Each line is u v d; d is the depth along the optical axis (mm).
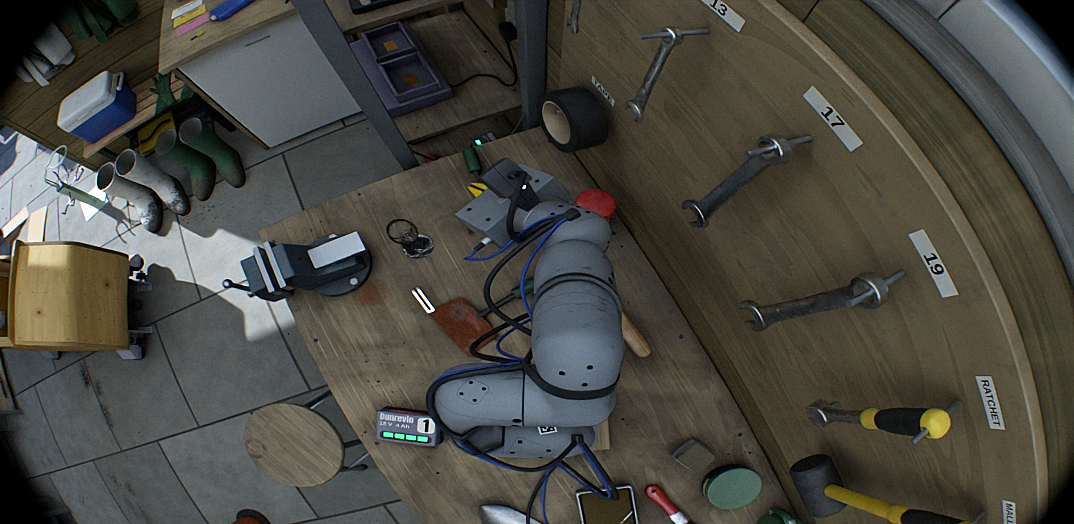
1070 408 190
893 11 207
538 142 1053
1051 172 186
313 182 1987
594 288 489
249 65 1387
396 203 1022
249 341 1838
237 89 1483
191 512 1650
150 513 1630
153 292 1877
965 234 246
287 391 1798
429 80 1018
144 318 1850
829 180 352
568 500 893
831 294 362
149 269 1900
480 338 606
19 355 1779
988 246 243
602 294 487
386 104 1004
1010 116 193
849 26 247
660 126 575
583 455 915
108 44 1278
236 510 1668
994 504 258
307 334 961
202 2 1200
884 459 442
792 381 607
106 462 1679
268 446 1186
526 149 1049
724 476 853
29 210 1979
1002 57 182
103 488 1640
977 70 200
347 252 901
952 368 299
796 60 298
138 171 1632
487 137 1395
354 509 1694
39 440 1670
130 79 1576
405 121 1043
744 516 880
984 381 264
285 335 1847
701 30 362
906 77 235
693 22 374
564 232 595
